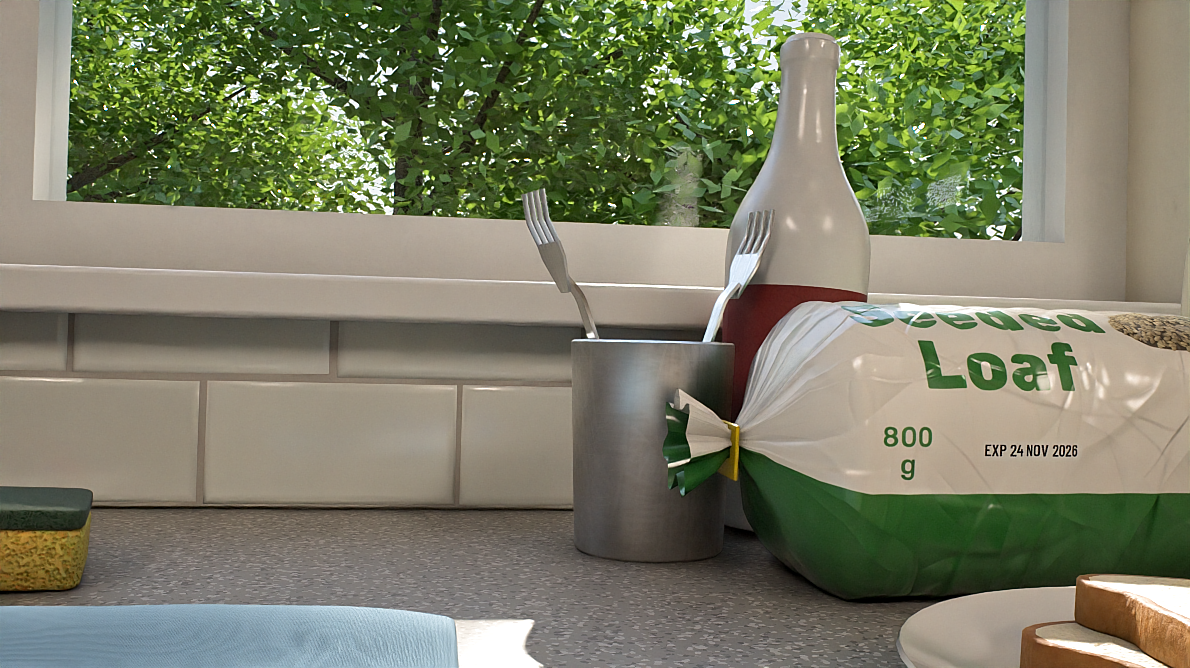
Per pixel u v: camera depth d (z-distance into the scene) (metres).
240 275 0.607
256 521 0.594
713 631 0.382
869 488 0.416
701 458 0.446
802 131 0.597
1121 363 0.447
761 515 0.470
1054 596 0.367
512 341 0.657
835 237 0.572
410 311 0.619
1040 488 0.432
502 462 0.655
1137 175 0.787
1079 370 0.441
